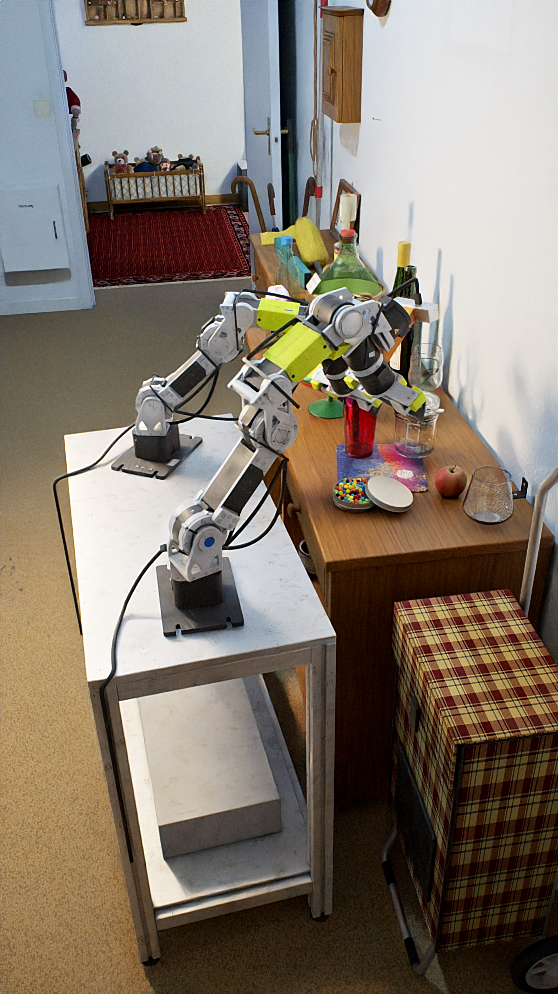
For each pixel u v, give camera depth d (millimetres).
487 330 1874
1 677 2350
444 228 2080
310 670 1377
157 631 1356
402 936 1699
